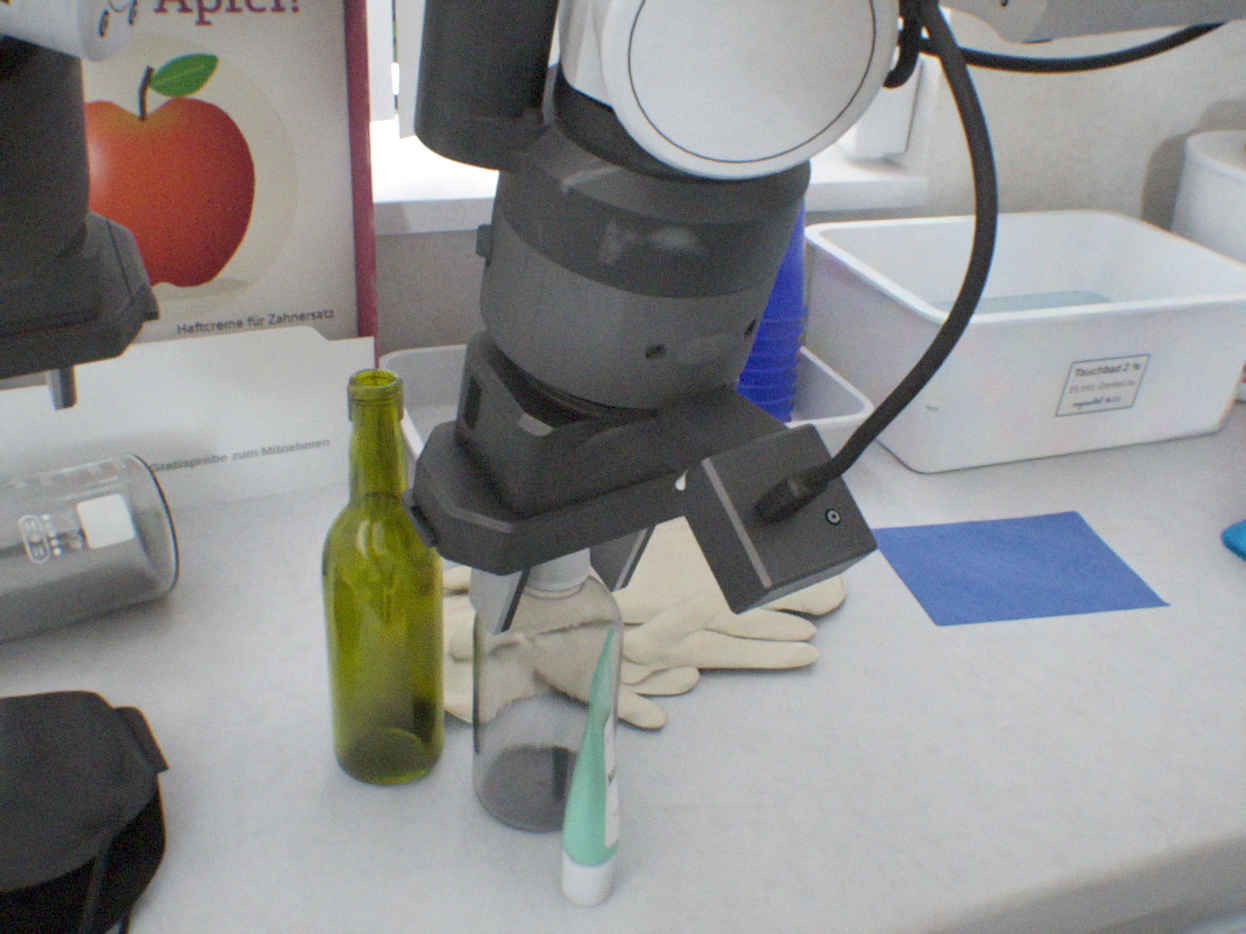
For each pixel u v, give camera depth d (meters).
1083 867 0.509
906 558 0.716
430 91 0.314
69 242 0.374
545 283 0.334
